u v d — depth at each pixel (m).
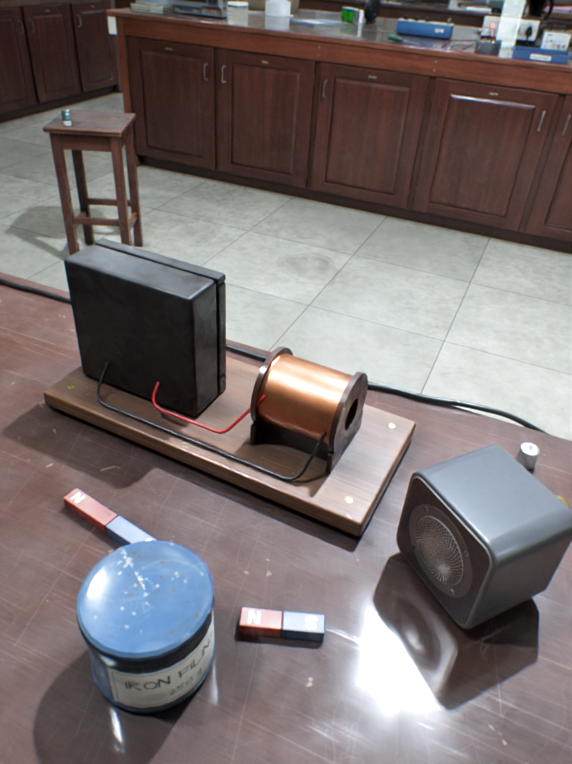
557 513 0.406
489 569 0.385
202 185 3.821
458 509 0.403
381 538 0.500
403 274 2.952
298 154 3.526
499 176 3.143
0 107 4.599
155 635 0.347
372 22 3.792
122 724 0.373
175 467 0.553
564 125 2.904
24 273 2.743
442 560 0.422
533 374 2.314
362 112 3.254
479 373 2.299
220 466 0.527
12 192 3.542
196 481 0.540
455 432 0.615
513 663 0.419
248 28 3.262
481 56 2.891
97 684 0.385
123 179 2.600
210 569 0.467
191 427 0.564
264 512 0.516
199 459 0.534
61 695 0.385
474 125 3.064
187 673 0.368
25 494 0.517
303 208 3.595
